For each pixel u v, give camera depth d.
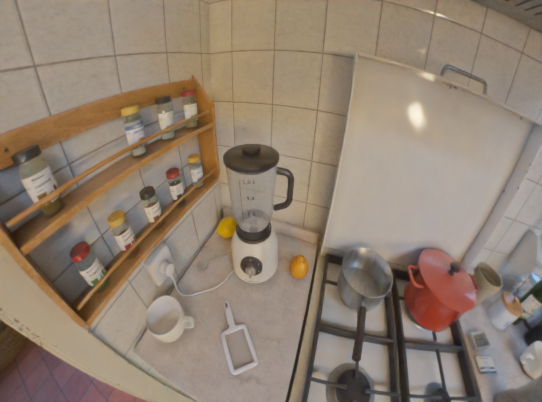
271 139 0.627
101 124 0.266
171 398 0.555
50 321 0.187
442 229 0.504
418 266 0.489
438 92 0.347
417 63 0.378
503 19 0.231
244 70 0.533
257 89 0.554
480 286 0.446
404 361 0.392
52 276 0.201
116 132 0.304
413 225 0.535
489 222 0.415
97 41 0.209
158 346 0.410
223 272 0.631
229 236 0.735
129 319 0.388
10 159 0.125
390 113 0.417
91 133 0.250
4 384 0.506
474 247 0.468
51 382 0.658
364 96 0.420
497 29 0.248
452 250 0.522
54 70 0.159
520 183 0.308
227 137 0.671
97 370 0.272
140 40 0.291
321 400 0.363
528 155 0.284
